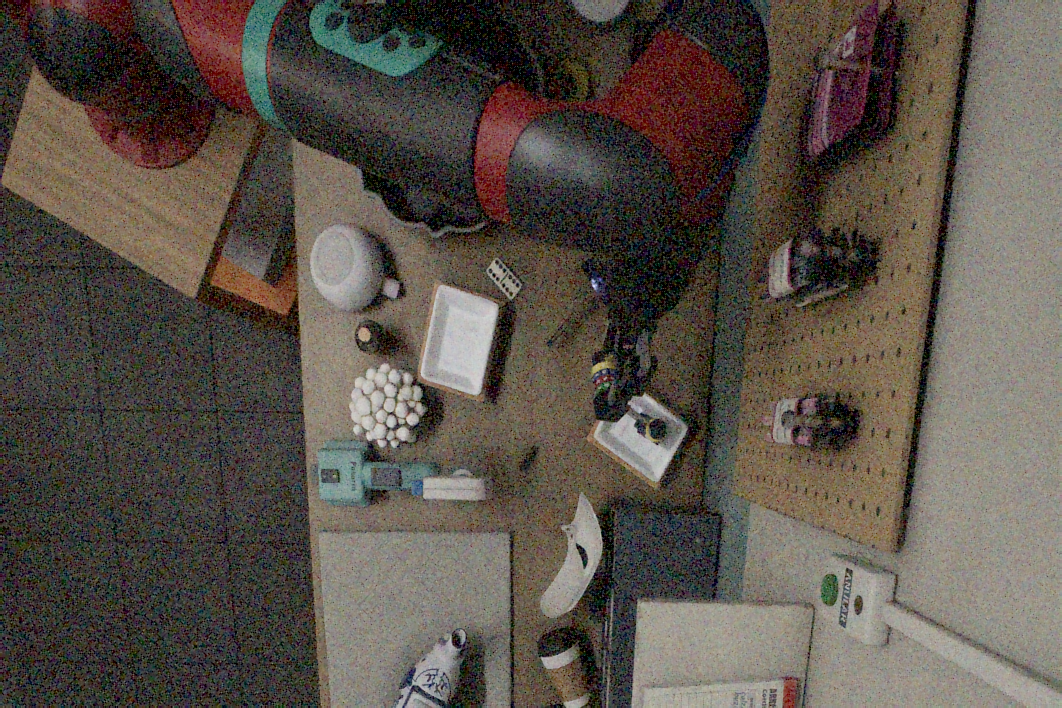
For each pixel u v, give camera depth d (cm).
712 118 48.2
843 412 58.1
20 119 108.4
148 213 113.8
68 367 180.0
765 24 84.7
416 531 112.4
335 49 49.2
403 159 50.6
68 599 196.7
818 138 56.9
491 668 119.1
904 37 50.1
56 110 108.5
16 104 162.5
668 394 110.0
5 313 175.1
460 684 119.5
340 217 99.7
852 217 58.9
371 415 101.4
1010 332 42.3
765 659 72.3
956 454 48.0
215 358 182.3
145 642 201.8
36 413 182.4
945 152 46.0
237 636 203.3
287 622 203.3
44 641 199.5
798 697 73.8
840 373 61.6
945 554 49.3
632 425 108.8
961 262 47.0
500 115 46.5
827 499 64.4
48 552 192.7
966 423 46.8
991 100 43.5
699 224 59.9
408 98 48.0
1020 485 41.6
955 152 47.4
